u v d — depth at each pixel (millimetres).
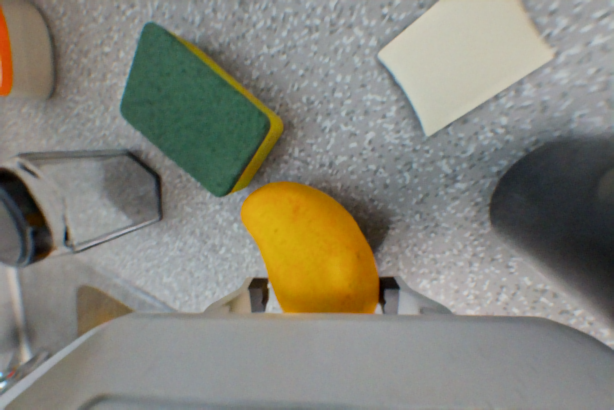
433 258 156
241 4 139
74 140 211
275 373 72
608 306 69
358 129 143
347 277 116
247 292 133
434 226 149
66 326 324
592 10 102
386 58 124
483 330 84
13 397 63
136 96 143
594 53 106
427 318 92
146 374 73
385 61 125
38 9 179
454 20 111
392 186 148
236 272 208
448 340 80
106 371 75
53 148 222
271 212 125
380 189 151
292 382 68
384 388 65
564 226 82
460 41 112
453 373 69
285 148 160
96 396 68
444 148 134
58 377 71
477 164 132
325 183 160
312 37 134
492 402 60
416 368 71
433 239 152
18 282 327
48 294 309
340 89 139
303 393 65
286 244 120
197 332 90
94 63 180
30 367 340
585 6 102
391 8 121
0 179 119
